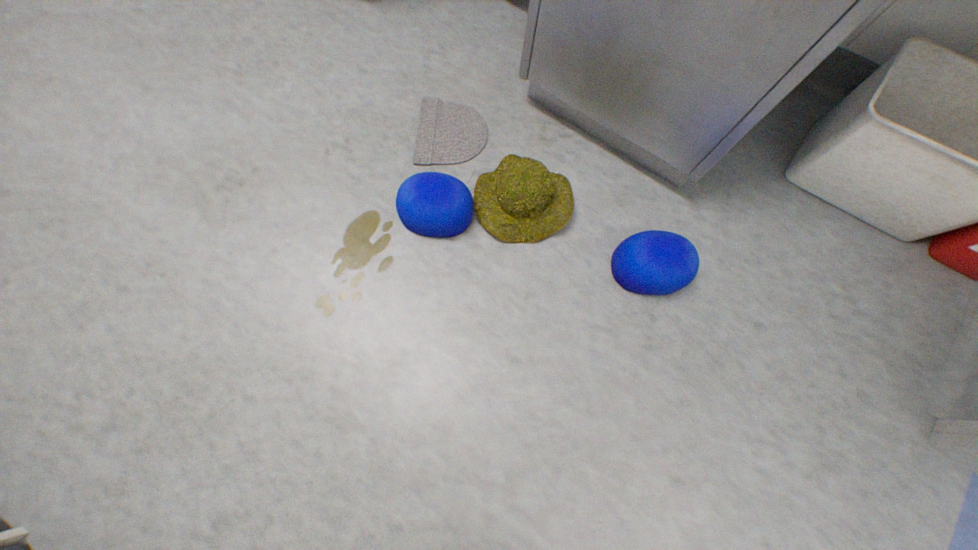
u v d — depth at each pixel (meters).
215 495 0.775
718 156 0.808
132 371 0.844
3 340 0.860
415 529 0.763
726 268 0.943
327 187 0.989
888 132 0.803
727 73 0.673
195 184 0.984
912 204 0.886
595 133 1.037
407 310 0.896
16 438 0.802
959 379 0.863
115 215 0.954
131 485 0.778
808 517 0.784
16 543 0.746
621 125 0.900
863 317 0.912
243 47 1.121
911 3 0.900
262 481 0.784
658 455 0.812
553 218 0.975
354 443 0.808
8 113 1.034
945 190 0.828
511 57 1.131
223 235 0.944
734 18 0.606
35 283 0.899
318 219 0.962
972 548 0.776
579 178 1.012
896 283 0.939
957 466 0.820
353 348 0.867
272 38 1.134
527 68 0.940
